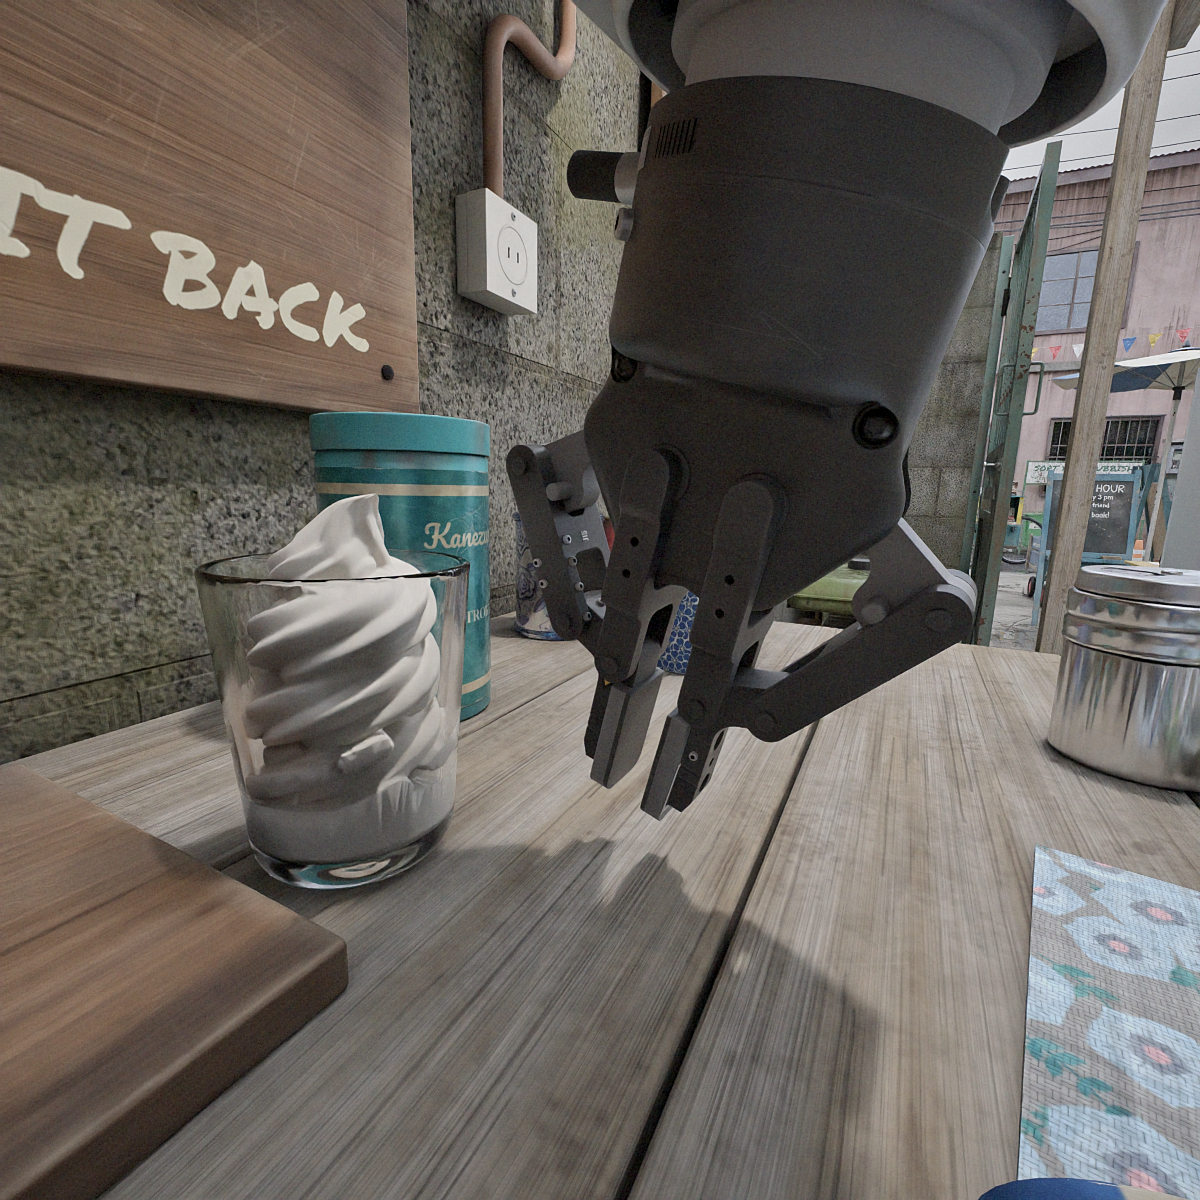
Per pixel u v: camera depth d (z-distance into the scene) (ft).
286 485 1.193
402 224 1.301
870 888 0.616
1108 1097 0.398
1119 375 16.529
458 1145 0.369
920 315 0.368
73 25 0.787
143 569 0.984
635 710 0.611
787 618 6.823
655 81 0.475
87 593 0.919
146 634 0.997
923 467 8.599
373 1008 0.463
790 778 0.865
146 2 0.855
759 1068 0.422
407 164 1.296
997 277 7.891
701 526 0.501
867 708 1.127
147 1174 0.350
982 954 0.531
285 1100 0.393
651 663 0.613
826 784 0.832
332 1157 0.361
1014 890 0.618
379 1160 0.360
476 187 1.589
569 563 0.586
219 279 0.980
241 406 1.098
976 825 0.737
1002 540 6.061
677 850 0.673
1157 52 4.593
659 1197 0.344
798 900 0.595
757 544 0.450
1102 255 4.926
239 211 0.997
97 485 0.916
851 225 0.336
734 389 0.452
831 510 0.442
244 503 1.122
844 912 0.580
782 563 0.471
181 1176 0.349
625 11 0.383
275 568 0.567
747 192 0.343
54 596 0.884
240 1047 0.401
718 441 0.476
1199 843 0.709
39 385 0.844
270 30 1.012
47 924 0.479
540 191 1.842
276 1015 0.423
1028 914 0.583
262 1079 0.407
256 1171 0.353
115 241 0.851
